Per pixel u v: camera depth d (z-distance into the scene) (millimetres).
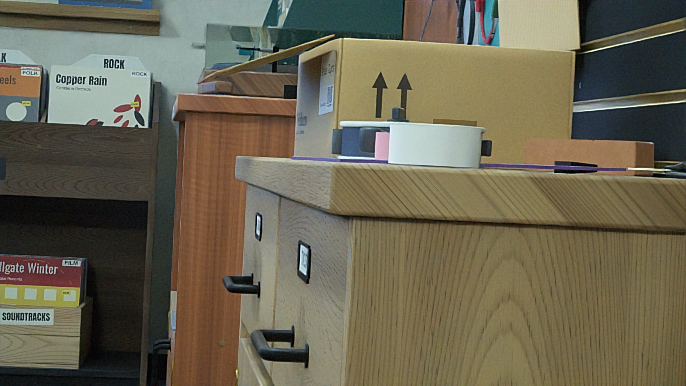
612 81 1928
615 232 931
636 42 1838
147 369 5518
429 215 908
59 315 4975
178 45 5513
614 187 919
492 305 923
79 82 5068
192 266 2673
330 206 902
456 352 922
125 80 5089
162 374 5524
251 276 1786
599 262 930
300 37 3614
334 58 1670
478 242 921
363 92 1654
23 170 4906
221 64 3200
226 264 2679
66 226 5452
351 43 1652
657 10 1765
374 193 903
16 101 5032
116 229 5472
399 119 1586
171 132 5518
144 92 5088
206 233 2674
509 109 1677
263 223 1661
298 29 3612
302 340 1178
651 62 1778
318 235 1100
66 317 4977
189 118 2665
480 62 1672
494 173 912
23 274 5138
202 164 2670
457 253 920
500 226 922
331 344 990
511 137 1679
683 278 936
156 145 4952
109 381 5005
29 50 5454
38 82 5059
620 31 1904
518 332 926
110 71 5090
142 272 5486
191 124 2666
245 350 1869
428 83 1663
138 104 5076
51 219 5445
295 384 1216
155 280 5526
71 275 5149
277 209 1480
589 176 919
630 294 933
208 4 5521
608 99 1953
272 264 1509
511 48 1677
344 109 1652
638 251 933
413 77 1661
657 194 923
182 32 5513
